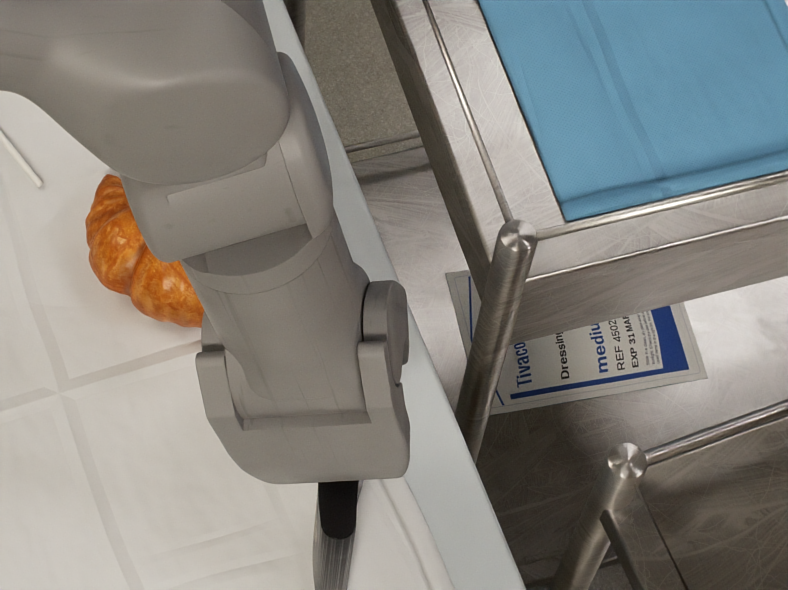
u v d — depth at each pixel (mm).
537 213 1101
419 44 1152
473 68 1146
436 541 1001
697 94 1146
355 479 881
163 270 1009
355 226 1089
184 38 600
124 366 1037
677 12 1174
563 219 1100
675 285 1200
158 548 989
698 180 1117
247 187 674
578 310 1189
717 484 1027
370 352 790
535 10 1163
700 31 1169
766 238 1177
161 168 632
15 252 1066
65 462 1008
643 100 1141
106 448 1014
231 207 678
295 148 671
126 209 1035
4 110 1110
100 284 1060
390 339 808
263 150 641
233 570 986
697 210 1109
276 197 678
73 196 1085
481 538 1004
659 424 1703
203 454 1015
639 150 1123
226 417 813
